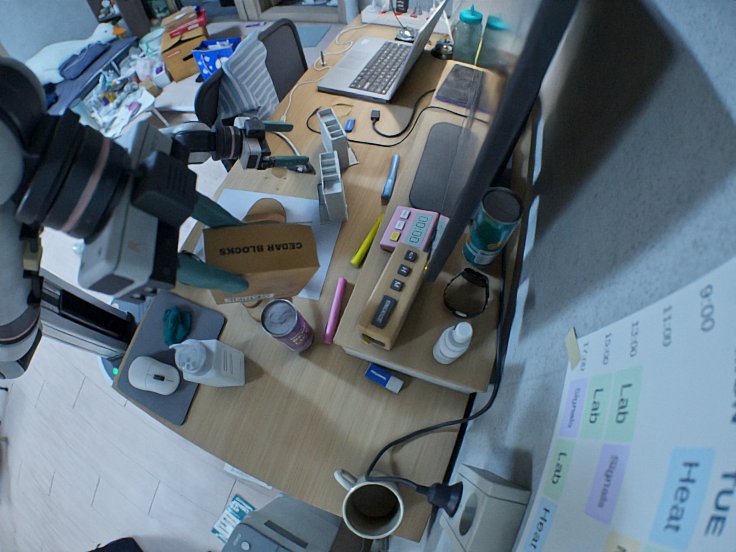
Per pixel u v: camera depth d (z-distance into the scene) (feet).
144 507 3.314
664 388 0.396
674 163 0.499
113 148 0.484
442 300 1.526
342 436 1.605
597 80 1.003
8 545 2.448
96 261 0.475
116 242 0.482
